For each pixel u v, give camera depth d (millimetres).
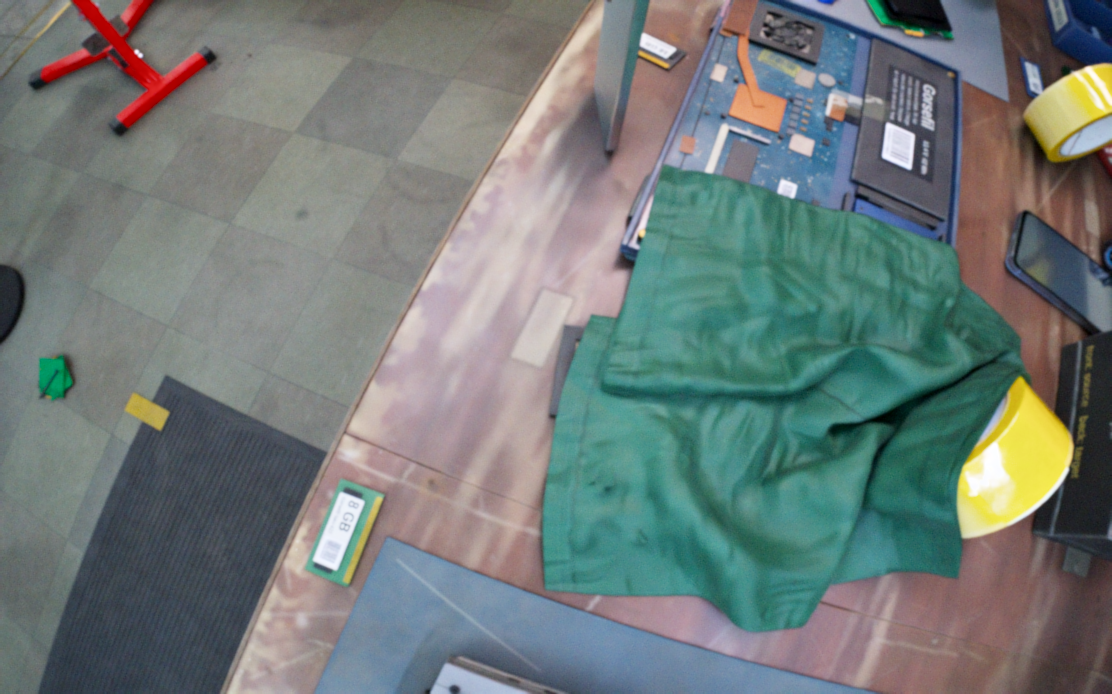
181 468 1058
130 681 924
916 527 280
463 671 273
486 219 375
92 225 1233
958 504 246
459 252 369
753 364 326
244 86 1342
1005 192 383
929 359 303
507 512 323
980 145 397
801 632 298
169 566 1000
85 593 977
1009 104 413
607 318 348
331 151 1267
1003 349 332
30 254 1217
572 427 329
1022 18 454
